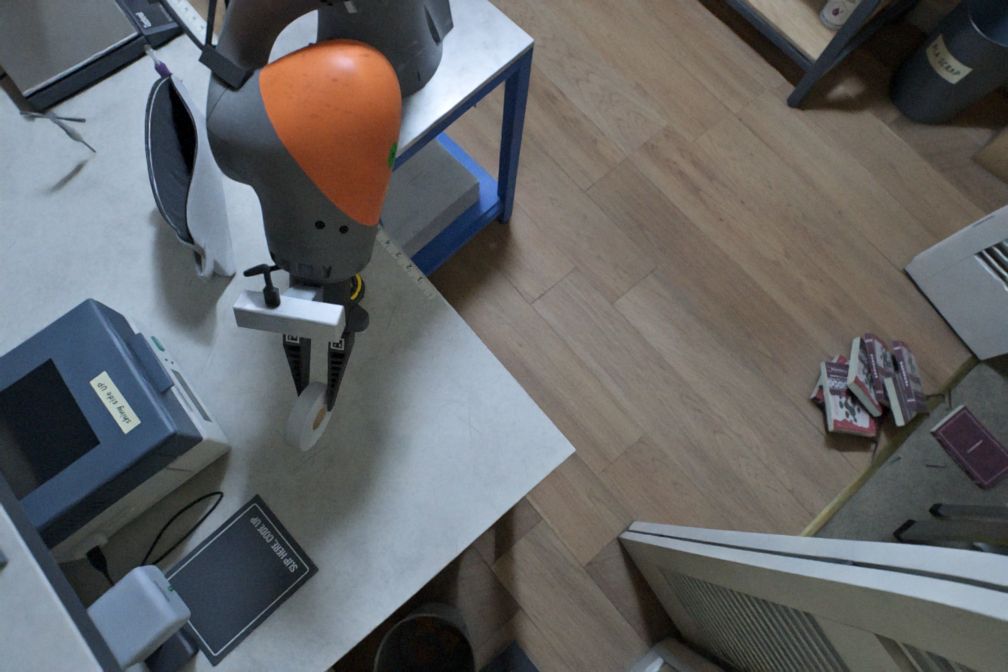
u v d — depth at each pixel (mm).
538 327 1794
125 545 785
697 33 2090
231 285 884
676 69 2047
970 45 1730
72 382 668
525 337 1785
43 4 960
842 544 697
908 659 617
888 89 2045
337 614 768
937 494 1680
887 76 2059
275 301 520
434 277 1832
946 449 1707
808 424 1729
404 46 1052
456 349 863
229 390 842
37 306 870
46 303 872
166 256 894
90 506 663
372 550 789
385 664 1369
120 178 928
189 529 792
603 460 1692
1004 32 1901
